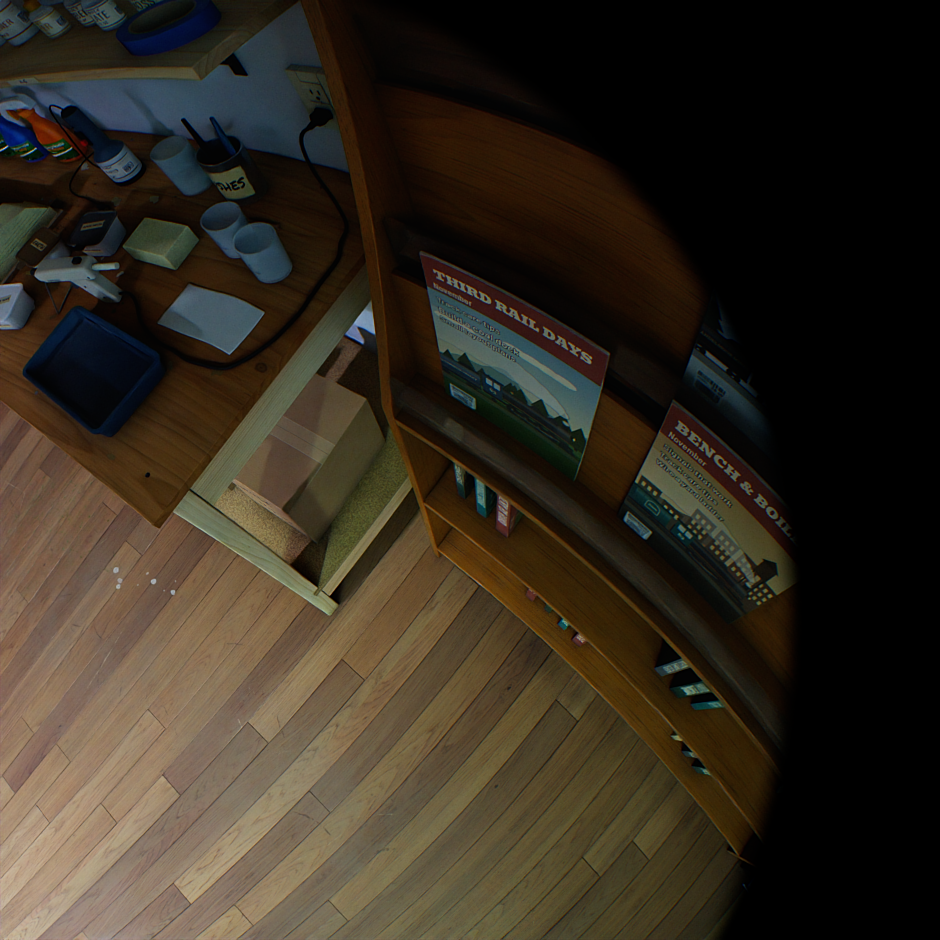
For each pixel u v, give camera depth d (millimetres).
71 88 897
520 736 1218
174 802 1704
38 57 532
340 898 1395
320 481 1199
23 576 2149
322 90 519
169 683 1773
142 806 1756
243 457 848
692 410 336
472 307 470
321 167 730
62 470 2129
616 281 330
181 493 798
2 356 1038
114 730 1850
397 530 1470
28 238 1034
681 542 441
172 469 801
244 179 741
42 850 1928
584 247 331
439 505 1025
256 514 1467
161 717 1770
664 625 515
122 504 1963
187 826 1668
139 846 1739
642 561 519
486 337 497
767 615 349
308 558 1378
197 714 1710
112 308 910
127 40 397
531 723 1207
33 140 1067
